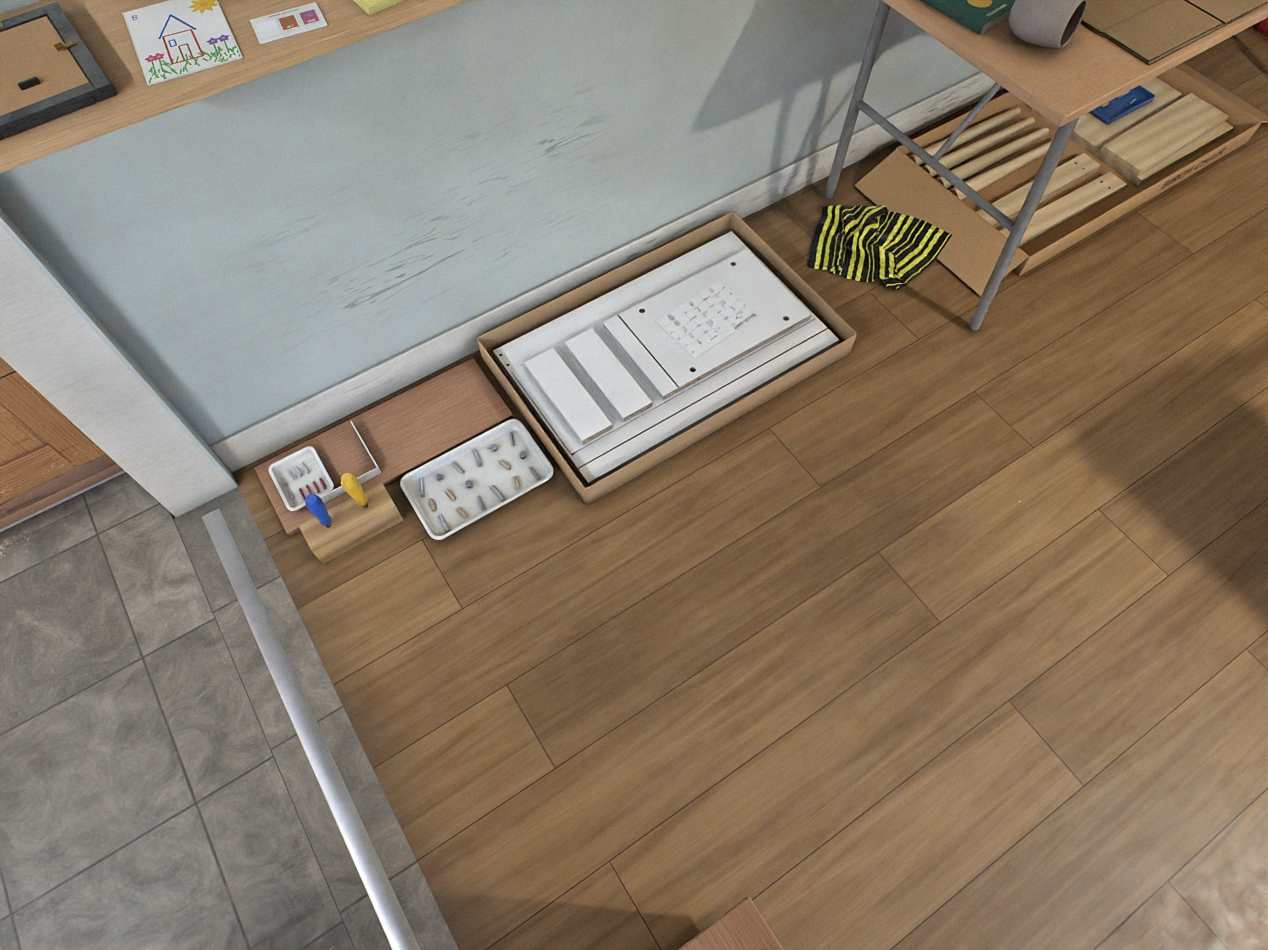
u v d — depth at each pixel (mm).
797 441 1921
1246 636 1682
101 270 1373
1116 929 1425
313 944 1422
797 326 2037
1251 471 1873
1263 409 1957
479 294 1926
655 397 1934
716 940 1030
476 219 1751
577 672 1654
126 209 1322
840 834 1503
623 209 1990
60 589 1751
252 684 1647
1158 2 1507
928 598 1727
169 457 1692
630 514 1830
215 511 1837
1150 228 2253
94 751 1585
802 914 1440
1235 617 1702
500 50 1488
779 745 1582
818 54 1973
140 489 1870
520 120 1626
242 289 1554
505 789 1545
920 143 2368
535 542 1797
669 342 1992
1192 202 2301
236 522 1827
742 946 1027
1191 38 1453
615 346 2009
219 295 1535
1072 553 1776
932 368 2023
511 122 1618
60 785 1554
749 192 2209
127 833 1512
